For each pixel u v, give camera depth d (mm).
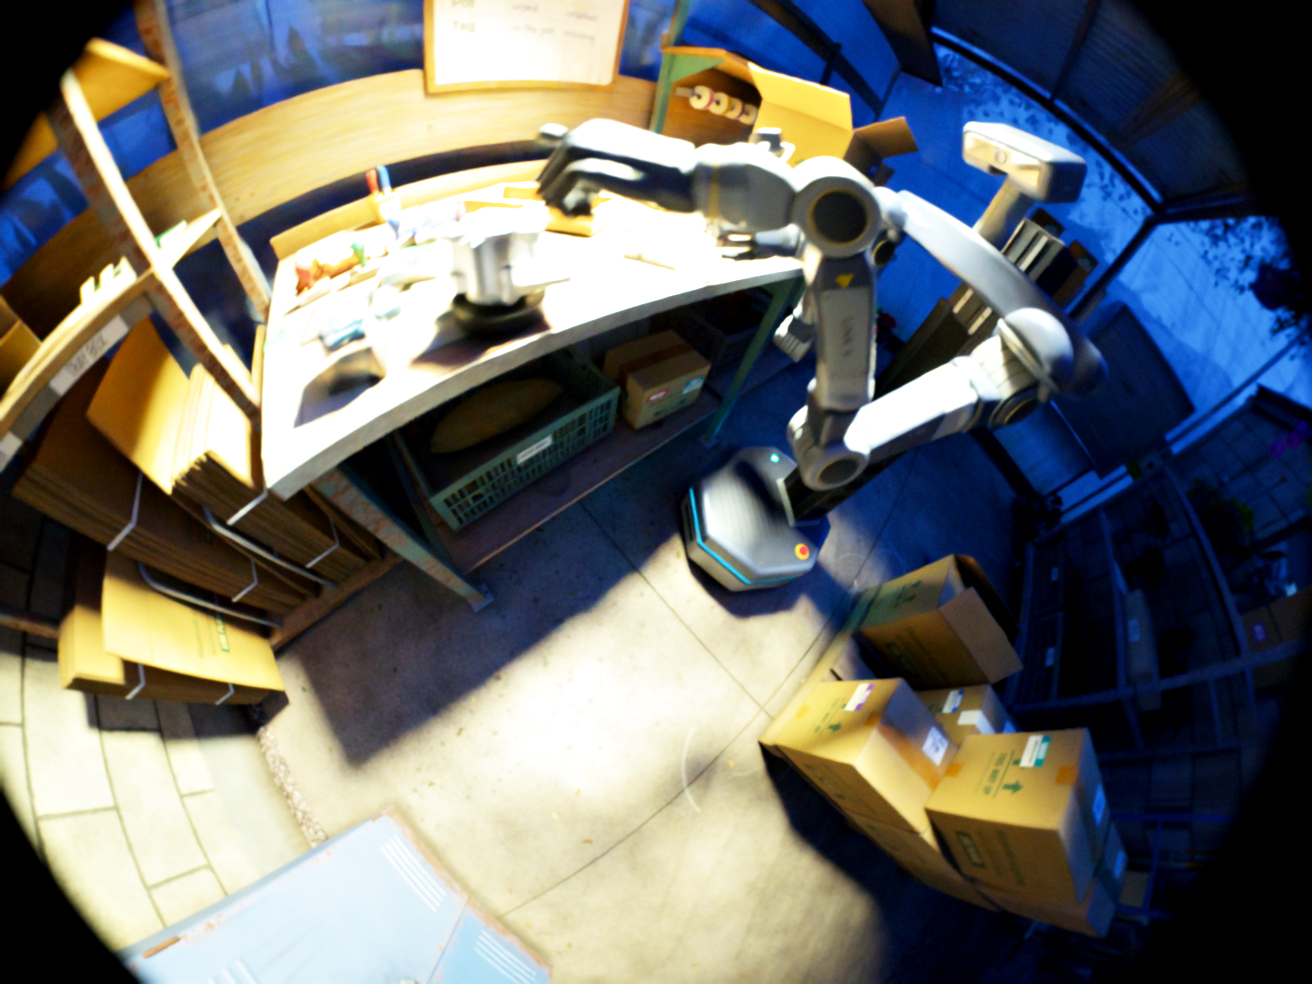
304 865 217
